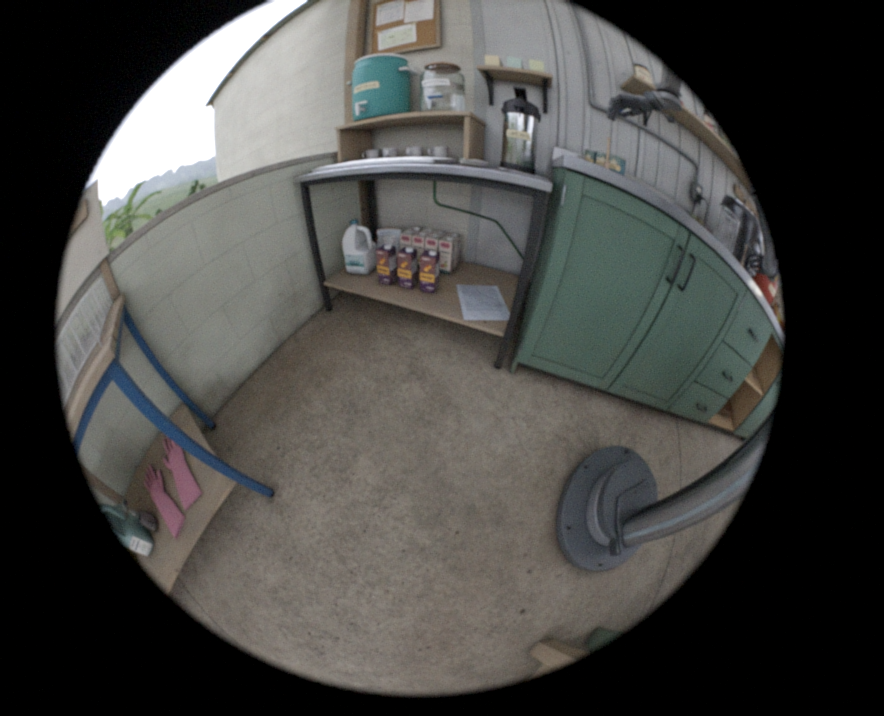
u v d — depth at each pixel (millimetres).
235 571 299
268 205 812
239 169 1670
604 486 494
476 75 642
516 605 306
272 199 816
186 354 632
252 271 871
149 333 442
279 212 884
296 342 1180
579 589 279
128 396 160
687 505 140
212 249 642
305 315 1288
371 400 939
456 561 475
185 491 339
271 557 408
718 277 272
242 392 920
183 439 292
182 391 586
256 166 1570
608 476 523
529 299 1089
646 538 214
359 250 1191
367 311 1369
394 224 1484
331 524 558
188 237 516
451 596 373
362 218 1450
